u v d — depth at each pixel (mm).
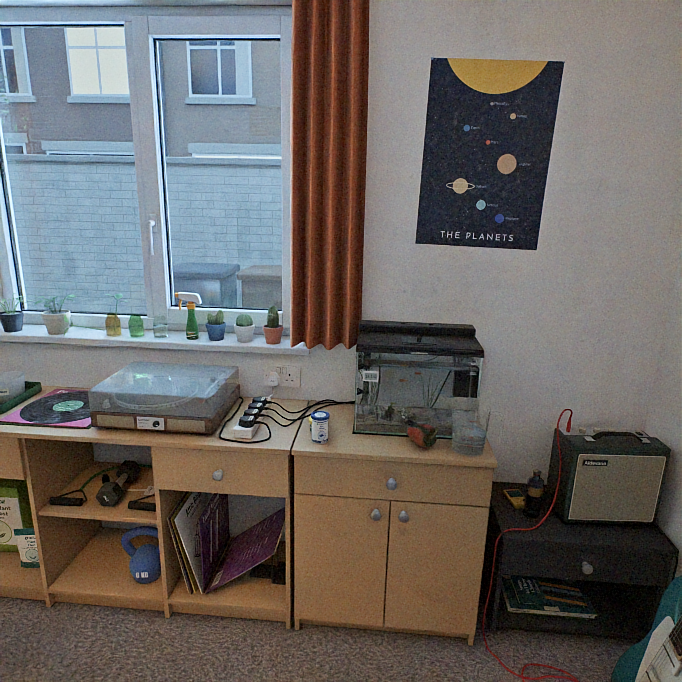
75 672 1661
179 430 1684
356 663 1716
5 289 2182
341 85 1678
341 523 1685
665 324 1843
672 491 1754
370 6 1660
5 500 2011
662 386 1846
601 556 1701
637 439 1739
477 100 1704
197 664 1699
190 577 1866
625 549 1673
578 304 1852
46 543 1869
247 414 1739
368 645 1787
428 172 1777
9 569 1983
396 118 1741
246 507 2157
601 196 1750
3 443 1718
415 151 1764
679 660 1199
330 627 1858
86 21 1877
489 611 1869
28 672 1657
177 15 1844
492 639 1823
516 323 1889
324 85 1694
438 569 1699
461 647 1787
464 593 1715
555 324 1878
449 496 1625
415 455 1601
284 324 2091
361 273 1836
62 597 1931
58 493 1924
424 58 1686
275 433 1727
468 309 1891
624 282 1817
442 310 1901
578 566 1718
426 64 1690
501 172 1756
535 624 1820
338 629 1850
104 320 2180
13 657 1709
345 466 1629
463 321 1905
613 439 1741
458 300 1886
